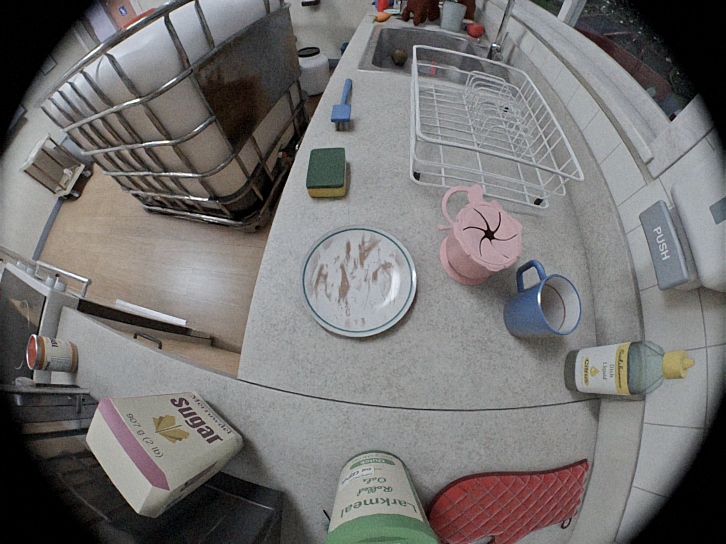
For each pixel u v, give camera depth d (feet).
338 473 0.872
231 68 2.117
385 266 1.179
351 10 4.676
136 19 1.353
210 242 4.410
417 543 0.348
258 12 2.046
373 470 0.695
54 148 4.085
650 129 0.738
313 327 1.100
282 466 0.877
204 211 4.041
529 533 0.623
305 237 1.253
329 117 1.592
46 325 0.937
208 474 0.605
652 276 0.708
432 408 0.971
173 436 0.538
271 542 0.579
